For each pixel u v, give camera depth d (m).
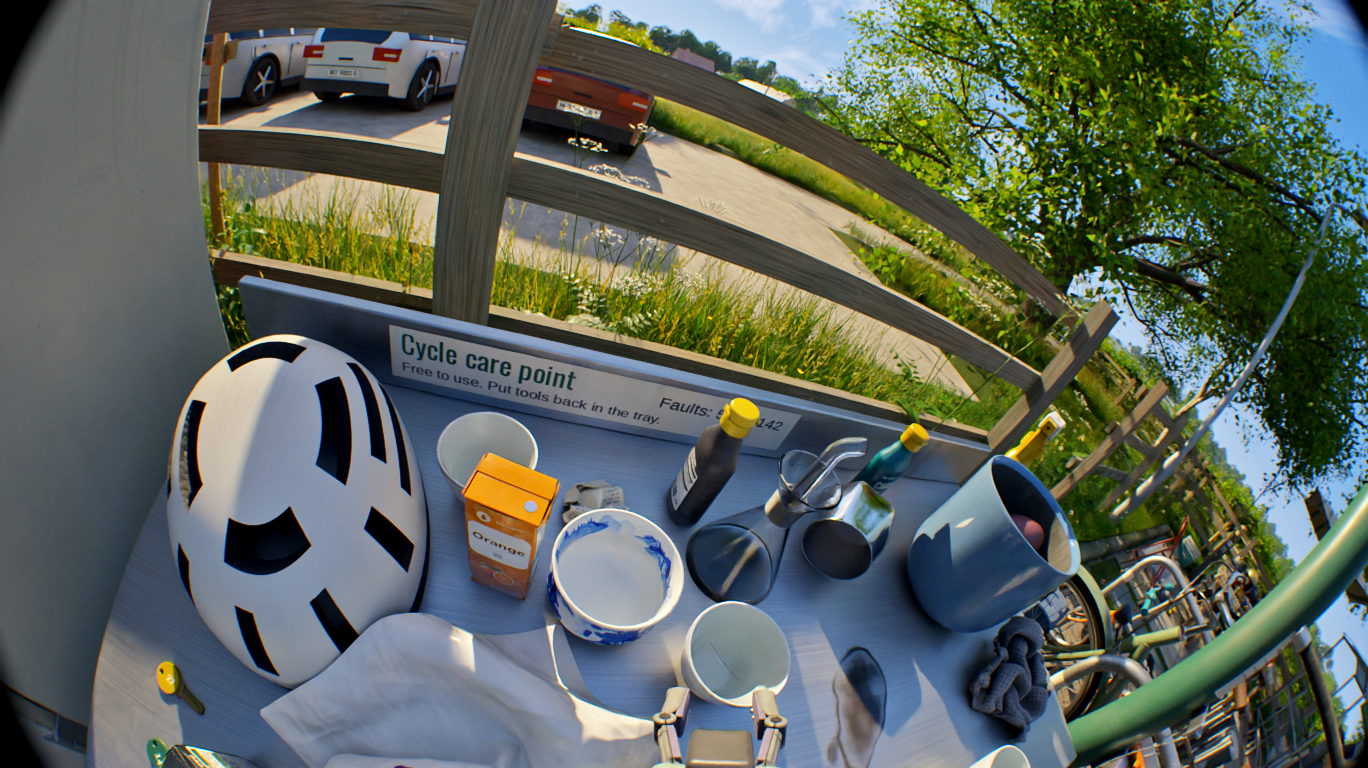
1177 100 1.761
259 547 0.197
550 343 0.373
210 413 0.146
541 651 0.252
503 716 0.195
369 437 0.216
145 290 0.156
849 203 11.020
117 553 0.116
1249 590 0.400
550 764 0.171
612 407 0.421
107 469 0.118
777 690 0.240
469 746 0.185
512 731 0.199
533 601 0.283
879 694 0.316
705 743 0.119
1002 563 0.317
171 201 0.160
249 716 0.116
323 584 0.154
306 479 0.168
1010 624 0.389
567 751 0.173
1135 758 0.308
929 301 5.149
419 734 0.173
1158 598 2.478
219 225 0.995
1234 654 0.195
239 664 0.135
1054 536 0.373
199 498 0.122
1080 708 0.714
